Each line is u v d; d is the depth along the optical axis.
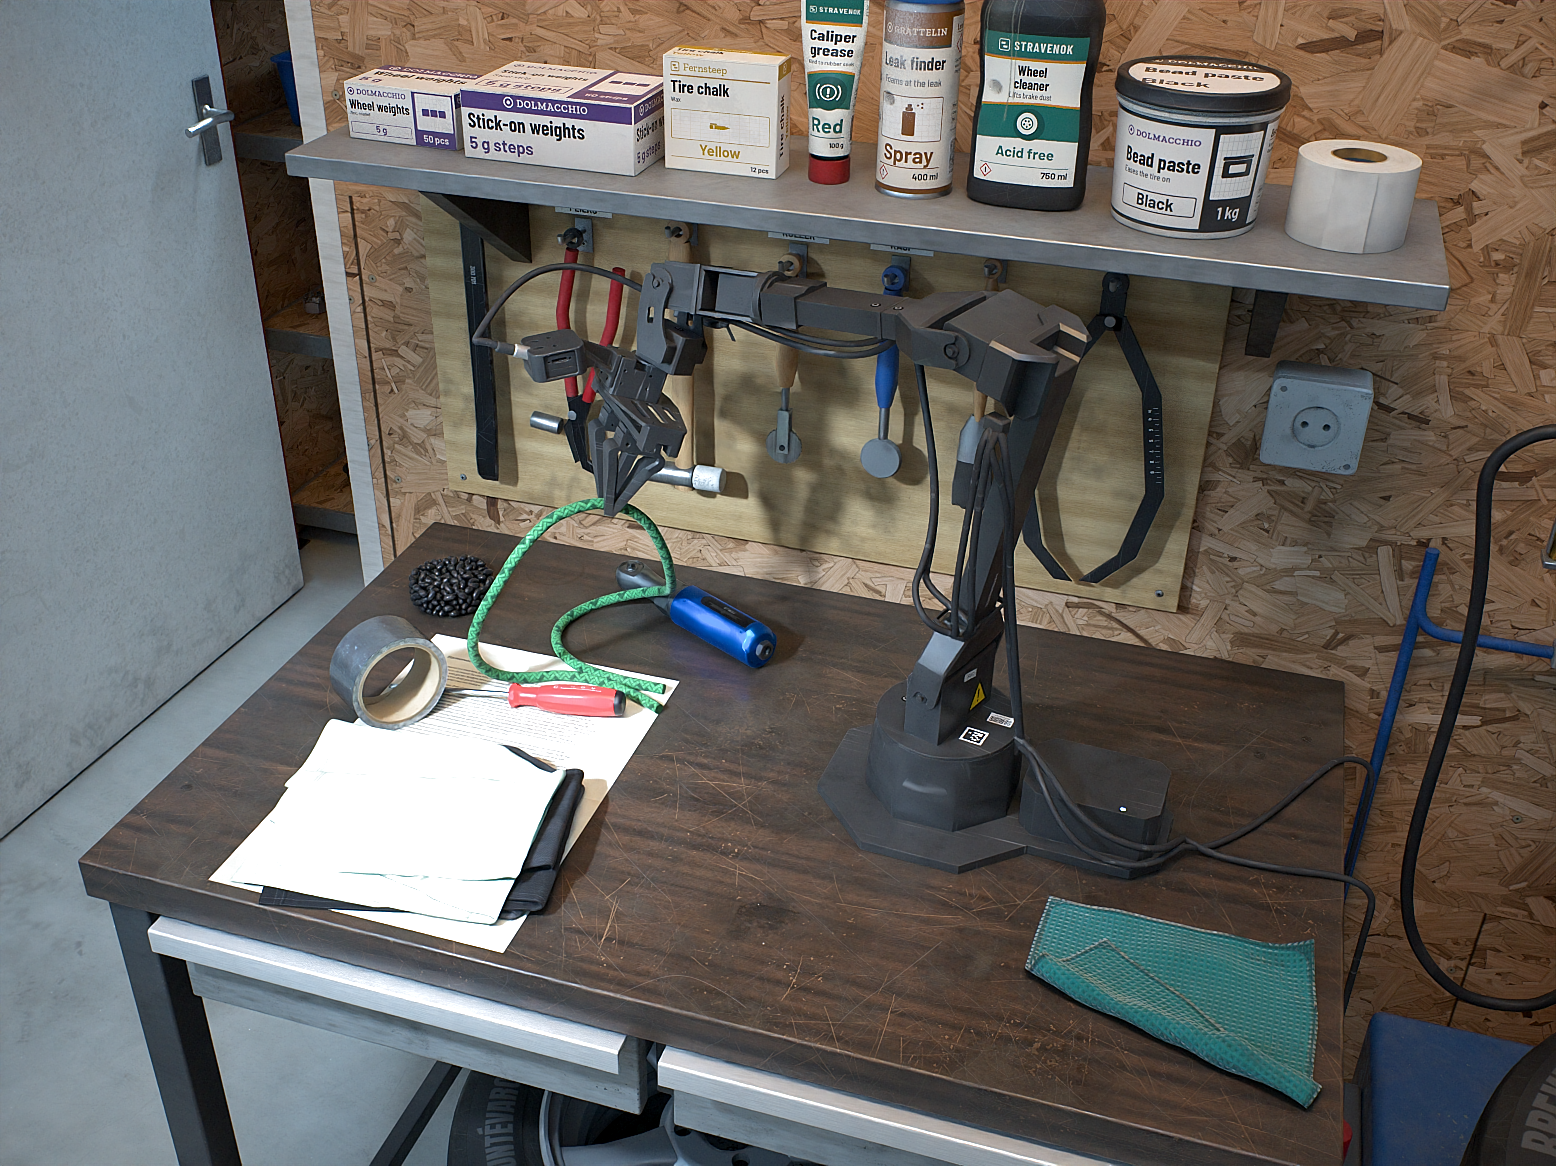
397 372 1.713
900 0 1.210
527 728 1.455
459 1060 1.298
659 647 1.576
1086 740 1.455
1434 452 1.414
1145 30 1.312
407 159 1.354
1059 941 1.225
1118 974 1.194
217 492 2.999
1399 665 1.499
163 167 2.693
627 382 1.340
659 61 1.452
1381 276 1.143
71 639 2.694
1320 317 1.385
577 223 1.539
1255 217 1.229
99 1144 2.108
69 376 2.575
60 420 2.574
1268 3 1.274
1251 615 1.548
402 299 1.665
